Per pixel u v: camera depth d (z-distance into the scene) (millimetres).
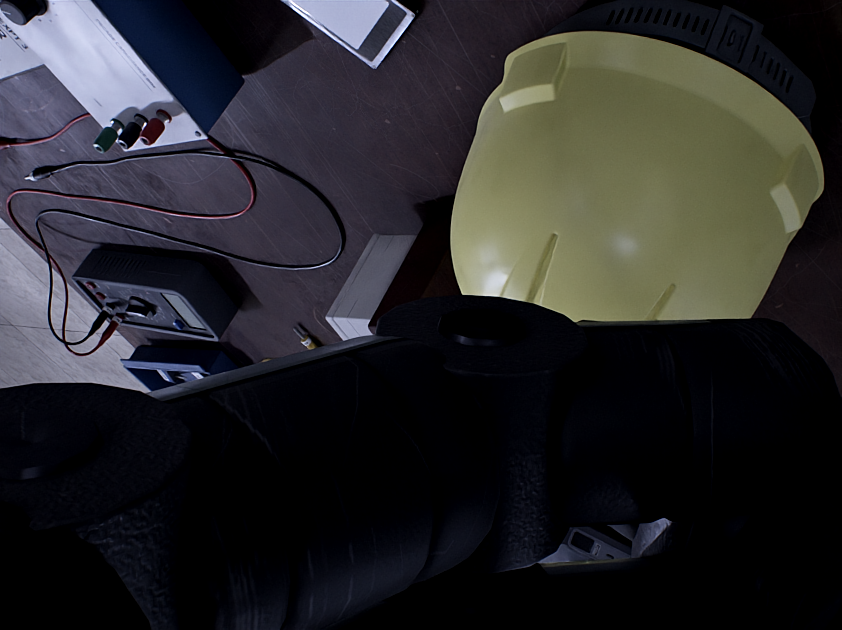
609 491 76
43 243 1202
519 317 81
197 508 58
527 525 76
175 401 64
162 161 967
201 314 1110
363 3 677
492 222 580
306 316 1098
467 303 84
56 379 4845
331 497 62
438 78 714
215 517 58
